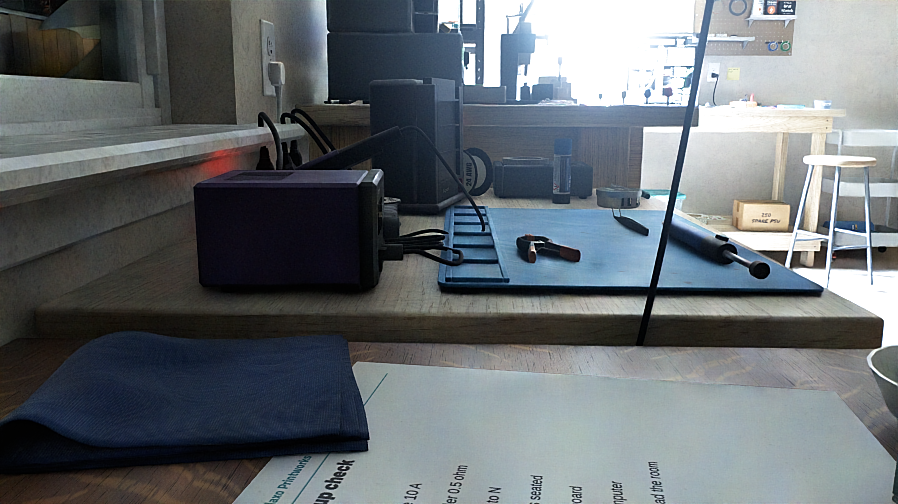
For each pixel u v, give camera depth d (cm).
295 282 57.3
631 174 143.0
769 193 487.4
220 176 60.7
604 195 105.9
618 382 43.8
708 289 57.8
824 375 45.2
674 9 467.2
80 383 37.9
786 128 411.4
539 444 35.8
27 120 70.8
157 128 87.8
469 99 135.8
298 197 56.0
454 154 109.1
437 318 53.0
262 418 36.7
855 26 466.1
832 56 470.0
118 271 65.1
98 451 33.7
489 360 47.6
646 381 44.0
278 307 54.0
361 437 35.6
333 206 56.3
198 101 104.1
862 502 30.7
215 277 56.9
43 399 35.3
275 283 57.2
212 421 36.4
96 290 58.6
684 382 43.8
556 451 35.1
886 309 340.5
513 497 31.0
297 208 56.2
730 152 483.1
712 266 65.6
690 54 424.8
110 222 65.5
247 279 57.1
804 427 37.8
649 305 50.4
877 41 467.5
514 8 469.8
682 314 52.8
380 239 61.4
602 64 474.8
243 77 107.3
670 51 424.8
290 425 35.8
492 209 100.4
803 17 466.0
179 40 102.5
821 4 464.2
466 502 30.6
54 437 35.0
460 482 32.2
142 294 57.4
